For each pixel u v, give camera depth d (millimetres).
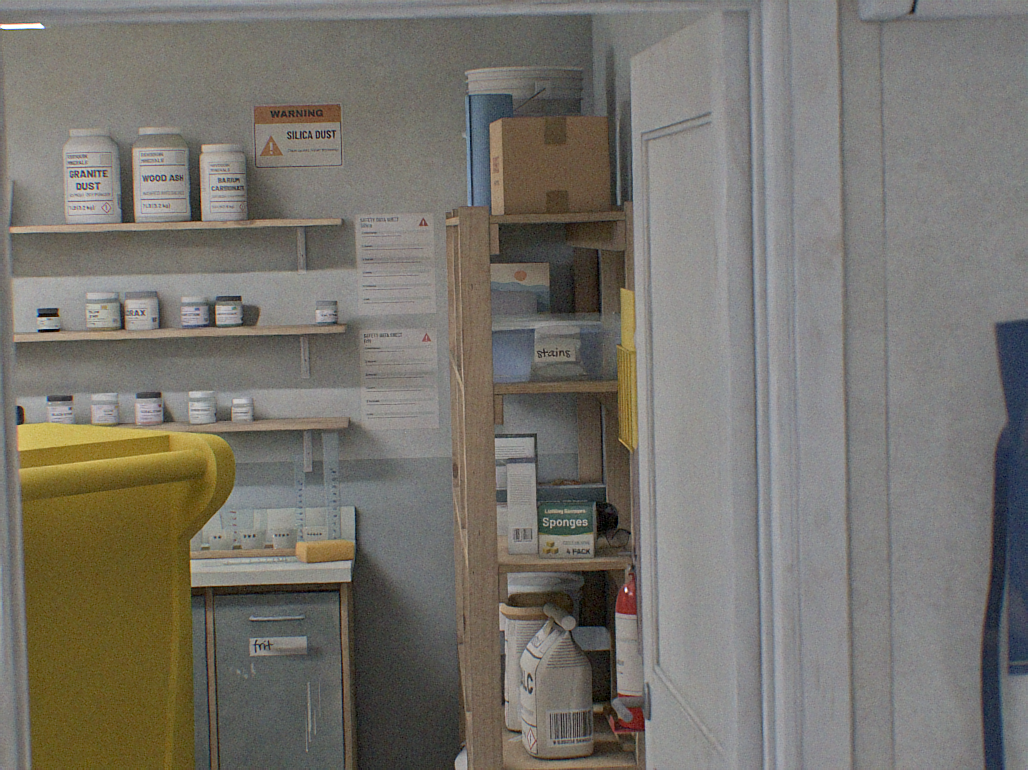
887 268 3162
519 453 6600
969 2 3033
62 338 6831
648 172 4126
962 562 3189
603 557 5479
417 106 7042
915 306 3166
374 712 7142
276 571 6483
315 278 7059
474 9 3190
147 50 7000
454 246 6027
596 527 5540
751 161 3296
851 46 3143
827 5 3125
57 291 7031
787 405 3167
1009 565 3078
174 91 7011
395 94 7037
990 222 3164
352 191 7049
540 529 5483
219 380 7065
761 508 3254
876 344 3167
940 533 3186
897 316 3166
